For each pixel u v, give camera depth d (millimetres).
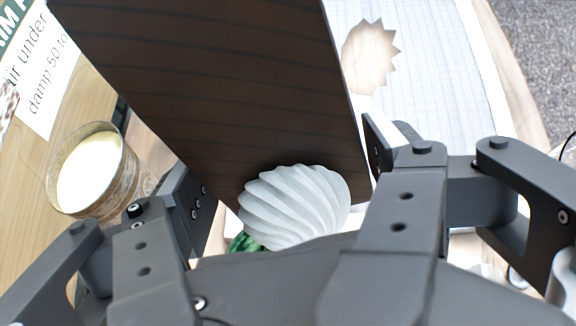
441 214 62
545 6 1575
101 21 69
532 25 1536
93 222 93
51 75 361
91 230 89
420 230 54
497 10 1621
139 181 312
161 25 73
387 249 52
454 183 85
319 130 109
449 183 86
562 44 1446
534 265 69
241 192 132
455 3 458
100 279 91
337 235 70
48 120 356
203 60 83
